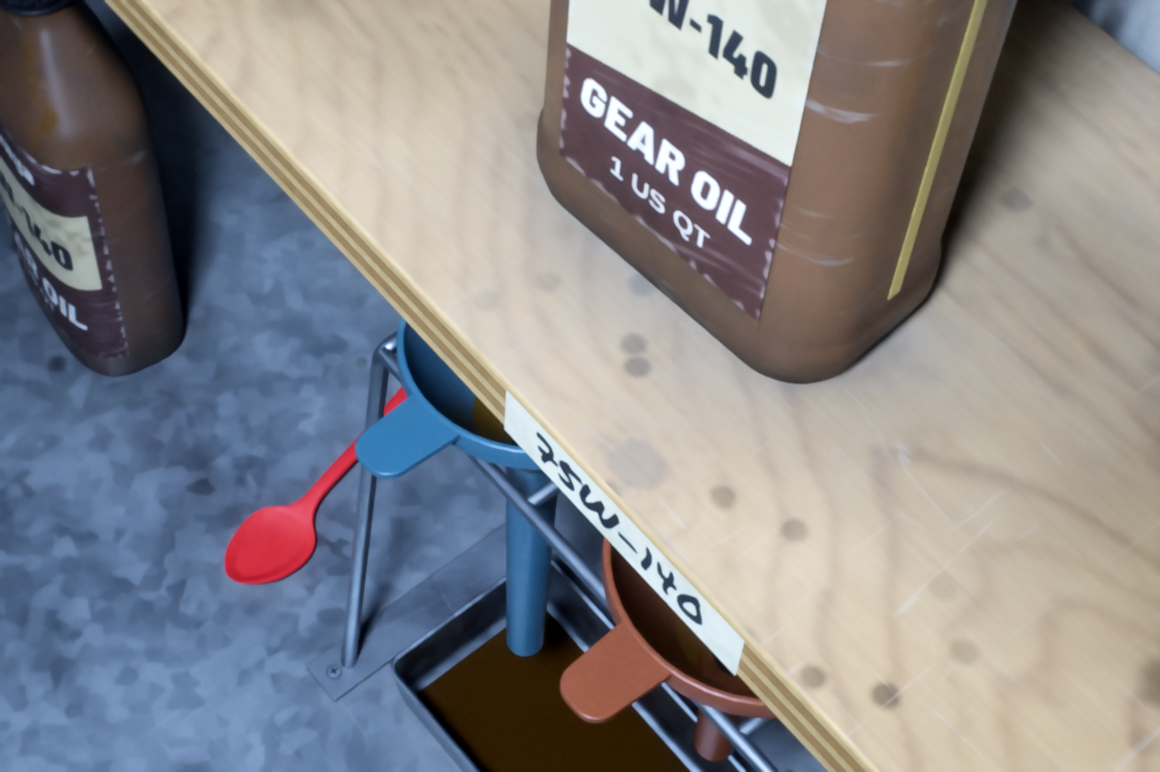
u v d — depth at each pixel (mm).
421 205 533
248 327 1043
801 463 497
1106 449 505
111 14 1153
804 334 490
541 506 787
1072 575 485
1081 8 589
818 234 460
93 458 996
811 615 474
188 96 1124
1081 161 555
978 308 526
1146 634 477
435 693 934
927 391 511
